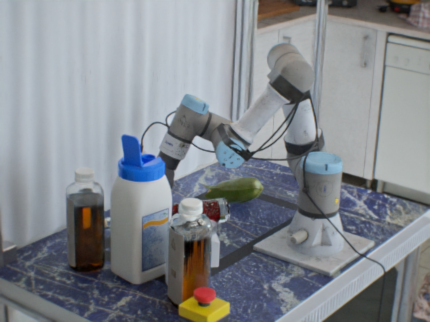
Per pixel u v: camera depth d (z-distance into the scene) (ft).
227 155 6.320
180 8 7.426
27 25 6.148
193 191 7.662
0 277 6.128
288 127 6.381
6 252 6.276
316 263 6.407
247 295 6.028
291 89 6.232
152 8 7.154
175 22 7.422
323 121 15.443
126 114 7.193
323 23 7.469
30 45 6.237
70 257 6.194
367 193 7.744
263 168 8.214
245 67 8.106
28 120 6.382
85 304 5.839
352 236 6.840
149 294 5.996
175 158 6.695
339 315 11.526
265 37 13.861
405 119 14.468
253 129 6.350
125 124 7.206
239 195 7.308
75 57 6.599
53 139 6.612
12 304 6.179
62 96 6.587
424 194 14.928
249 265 6.434
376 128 14.854
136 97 7.240
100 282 6.124
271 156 14.881
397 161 14.762
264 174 8.078
